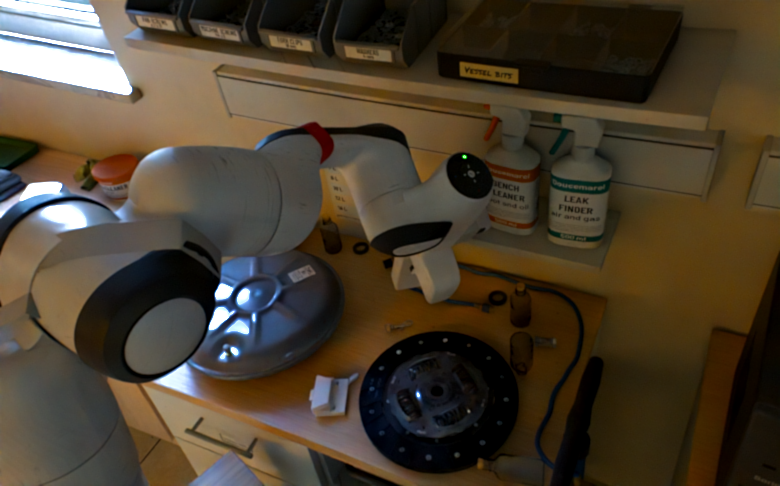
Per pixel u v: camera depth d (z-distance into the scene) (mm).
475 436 1083
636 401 1467
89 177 1683
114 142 1685
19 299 544
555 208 1050
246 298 1275
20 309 538
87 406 575
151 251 536
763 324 888
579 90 806
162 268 526
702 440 1061
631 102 787
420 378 1169
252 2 976
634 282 1241
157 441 2053
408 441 1088
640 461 1606
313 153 728
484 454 1058
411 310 1319
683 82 808
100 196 1641
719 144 954
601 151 1038
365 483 1265
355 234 1511
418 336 1247
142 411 1883
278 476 1315
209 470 1159
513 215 1100
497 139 1107
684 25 908
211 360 1196
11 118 1814
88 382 577
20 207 588
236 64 1011
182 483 1939
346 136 814
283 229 648
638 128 1008
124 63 1465
